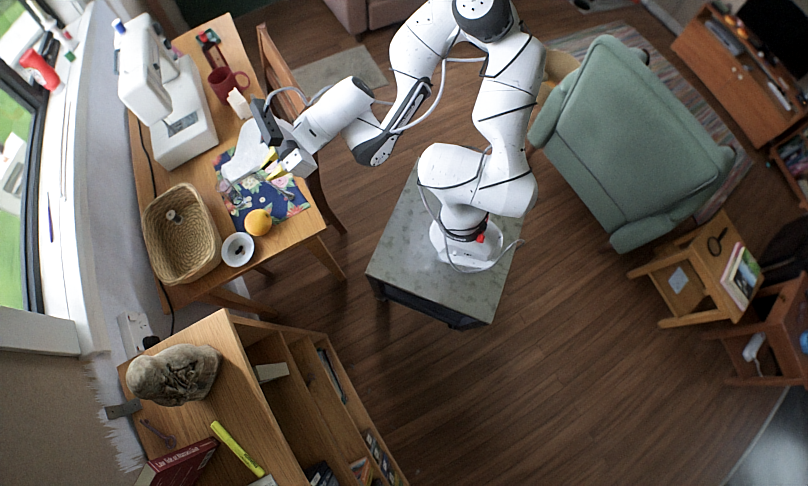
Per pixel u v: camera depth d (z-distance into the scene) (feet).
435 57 2.087
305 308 4.763
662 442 4.155
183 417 1.523
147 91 1.998
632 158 3.432
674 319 4.440
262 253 2.529
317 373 3.329
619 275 5.085
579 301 4.925
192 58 3.268
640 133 3.086
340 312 4.766
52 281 1.460
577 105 3.776
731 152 3.791
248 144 2.825
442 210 2.644
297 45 6.572
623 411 4.351
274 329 2.492
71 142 1.798
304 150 2.352
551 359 4.623
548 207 5.444
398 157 5.654
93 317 1.468
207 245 2.512
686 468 3.971
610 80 3.050
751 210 5.691
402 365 4.550
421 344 4.656
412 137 5.803
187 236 2.530
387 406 4.354
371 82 6.194
